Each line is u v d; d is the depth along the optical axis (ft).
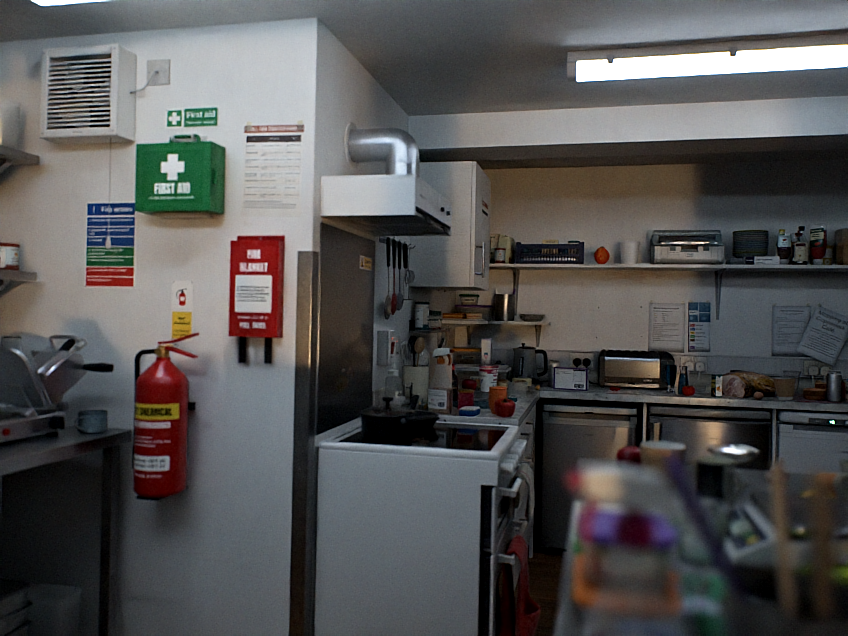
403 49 8.406
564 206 14.746
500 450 7.441
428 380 10.776
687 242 13.385
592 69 8.309
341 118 8.299
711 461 5.092
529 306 14.891
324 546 7.659
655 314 14.308
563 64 8.792
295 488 7.538
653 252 13.641
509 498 8.148
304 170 7.555
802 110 9.914
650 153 11.140
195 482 7.814
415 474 7.437
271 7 7.327
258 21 7.683
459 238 11.222
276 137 7.628
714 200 14.081
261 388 7.645
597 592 2.878
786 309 13.760
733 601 2.068
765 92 9.713
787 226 13.775
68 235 8.213
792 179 13.763
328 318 7.965
